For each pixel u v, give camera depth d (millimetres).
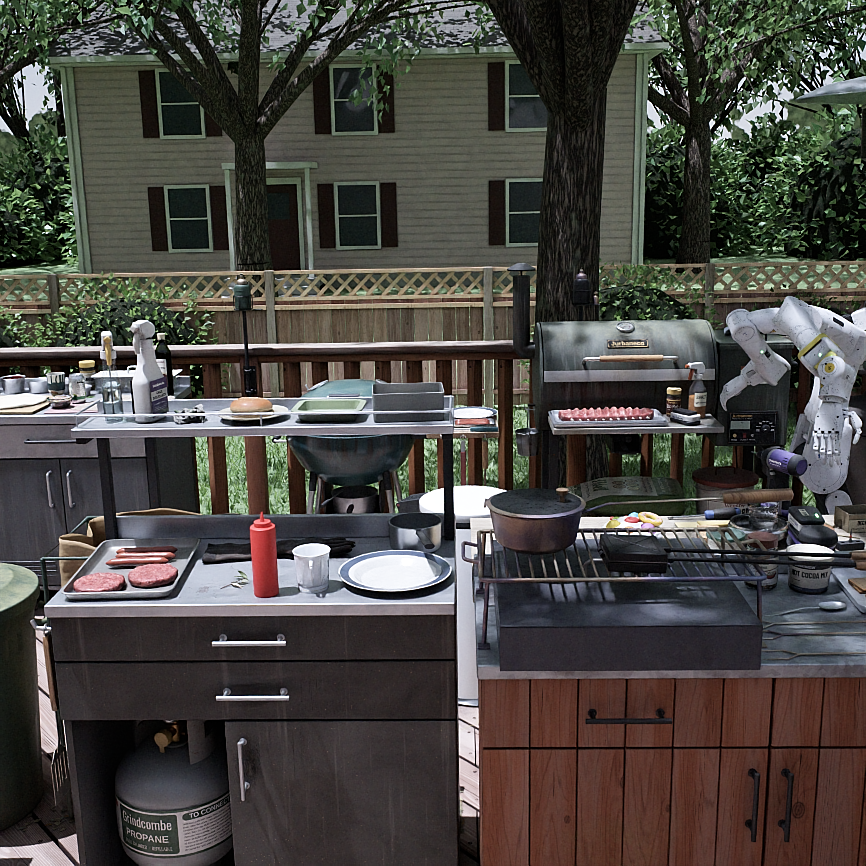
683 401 4398
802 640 2029
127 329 10327
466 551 3486
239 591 2331
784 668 1934
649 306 10083
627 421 4155
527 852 2052
